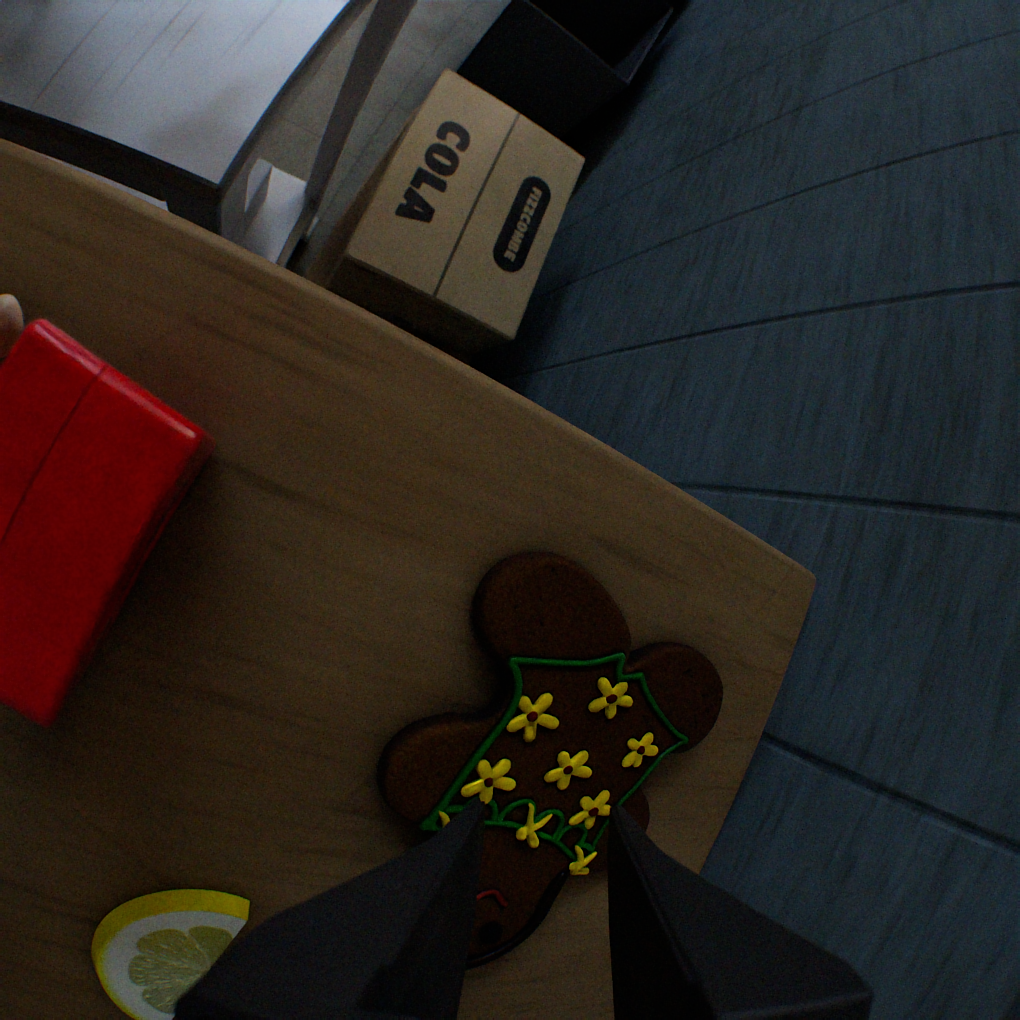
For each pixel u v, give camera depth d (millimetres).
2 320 73
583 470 158
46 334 55
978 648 198
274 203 659
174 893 109
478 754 141
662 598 179
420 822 135
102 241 91
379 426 128
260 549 117
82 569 60
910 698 216
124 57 130
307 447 120
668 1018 57
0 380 52
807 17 463
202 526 111
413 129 511
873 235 318
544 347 682
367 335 124
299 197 674
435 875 81
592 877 179
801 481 311
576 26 847
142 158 145
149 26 131
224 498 112
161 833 109
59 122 125
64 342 57
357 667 131
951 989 141
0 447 53
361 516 128
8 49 104
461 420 138
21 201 80
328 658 128
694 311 456
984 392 229
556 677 152
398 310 610
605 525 164
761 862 240
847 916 194
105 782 102
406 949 61
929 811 187
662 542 176
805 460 314
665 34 818
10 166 76
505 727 146
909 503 249
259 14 151
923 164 293
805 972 52
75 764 98
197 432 68
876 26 364
